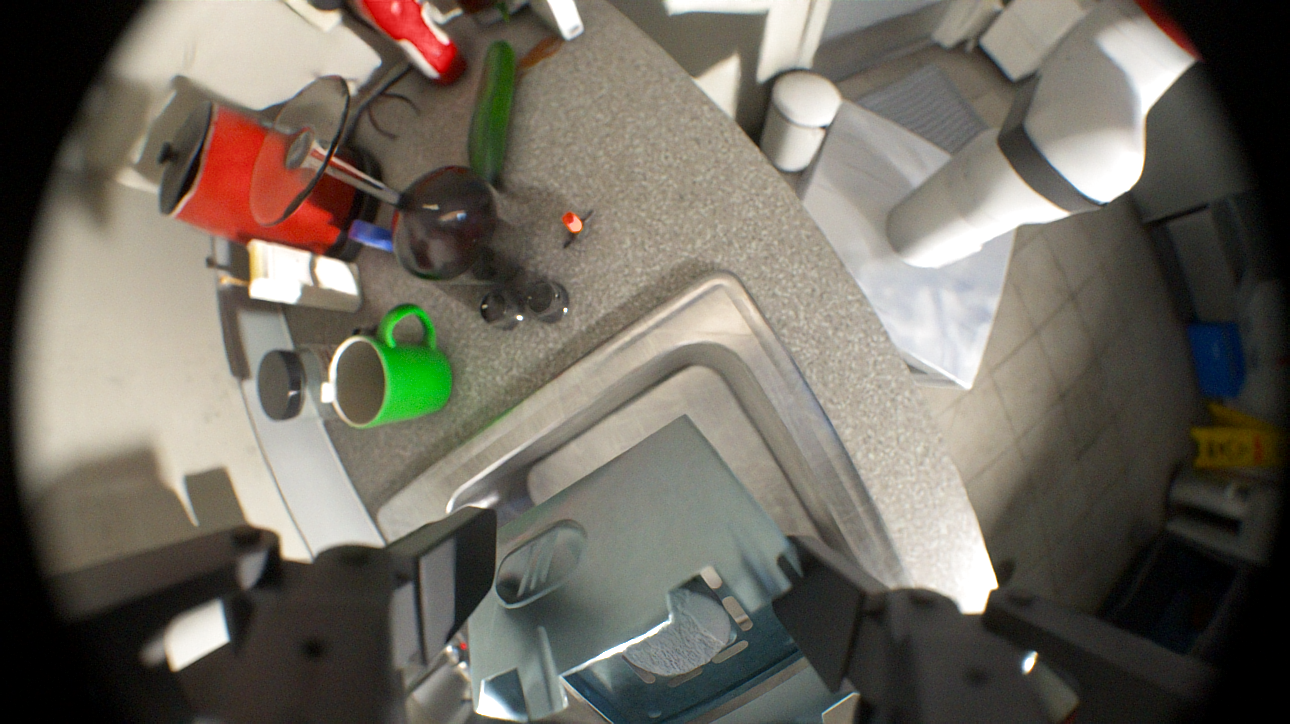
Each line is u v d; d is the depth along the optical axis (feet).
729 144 1.015
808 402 1.025
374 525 1.266
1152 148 2.062
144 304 0.640
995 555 3.639
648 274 1.072
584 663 0.205
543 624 0.238
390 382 0.868
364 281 1.204
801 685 0.335
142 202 0.640
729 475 0.271
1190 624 2.764
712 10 1.796
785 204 1.009
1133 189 2.790
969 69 3.223
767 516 0.235
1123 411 3.206
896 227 1.294
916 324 1.392
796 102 2.689
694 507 0.264
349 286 1.153
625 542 0.266
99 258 0.457
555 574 0.268
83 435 0.355
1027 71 2.785
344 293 1.122
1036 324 3.411
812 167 1.853
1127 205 2.929
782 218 1.013
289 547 0.906
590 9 1.030
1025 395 3.492
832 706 0.251
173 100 0.520
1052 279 3.323
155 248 0.705
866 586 0.185
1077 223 3.171
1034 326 3.418
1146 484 3.140
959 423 3.648
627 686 0.350
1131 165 0.346
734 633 0.359
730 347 1.049
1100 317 3.212
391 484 1.237
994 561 3.643
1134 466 3.188
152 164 0.615
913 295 1.386
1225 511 1.775
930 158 1.321
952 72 3.278
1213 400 2.699
